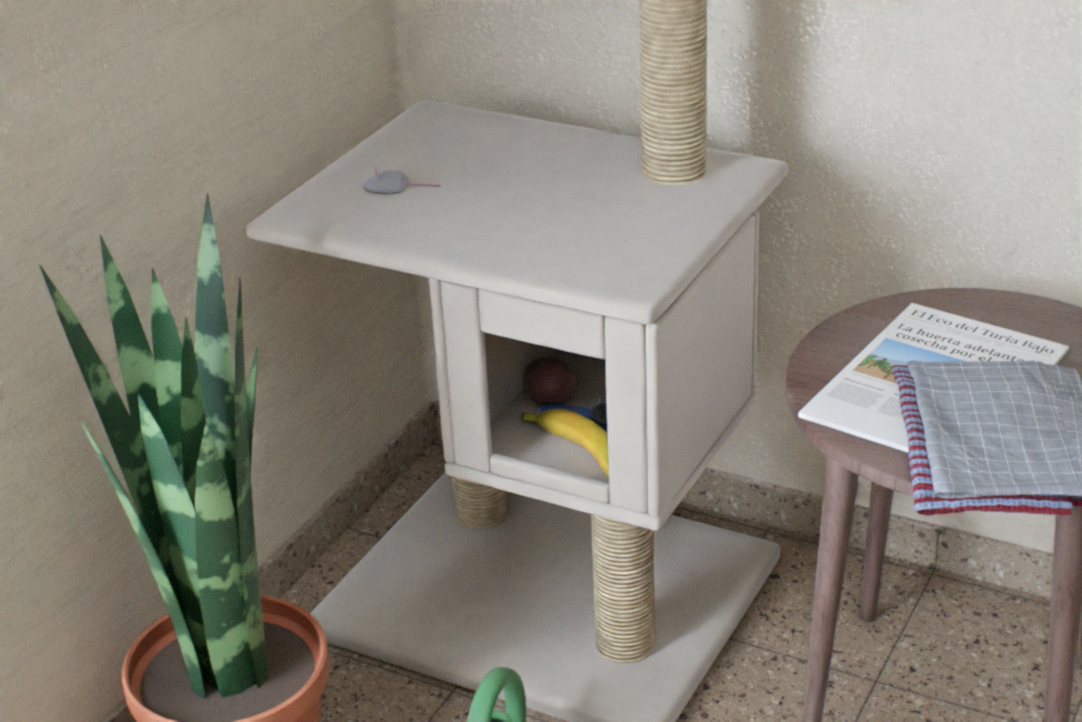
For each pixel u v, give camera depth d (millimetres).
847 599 2507
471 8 2476
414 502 2749
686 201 2153
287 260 2415
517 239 2086
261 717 2019
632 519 2100
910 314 2173
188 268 2220
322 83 2402
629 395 2011
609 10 2376
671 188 2184
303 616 2174
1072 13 2090
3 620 2044
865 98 2265
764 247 2442
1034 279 2277
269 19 2264
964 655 2396
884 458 1924
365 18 2464
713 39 2325
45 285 1991
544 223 2120
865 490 2560
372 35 2489
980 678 2356
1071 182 2191
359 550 2650
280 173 2357
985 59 2166
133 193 2095
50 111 1940
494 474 2175
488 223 2125
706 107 2378
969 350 2096
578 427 2203
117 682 2266
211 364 2012
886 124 2269
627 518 2103
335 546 2661
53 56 1926
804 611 2488
